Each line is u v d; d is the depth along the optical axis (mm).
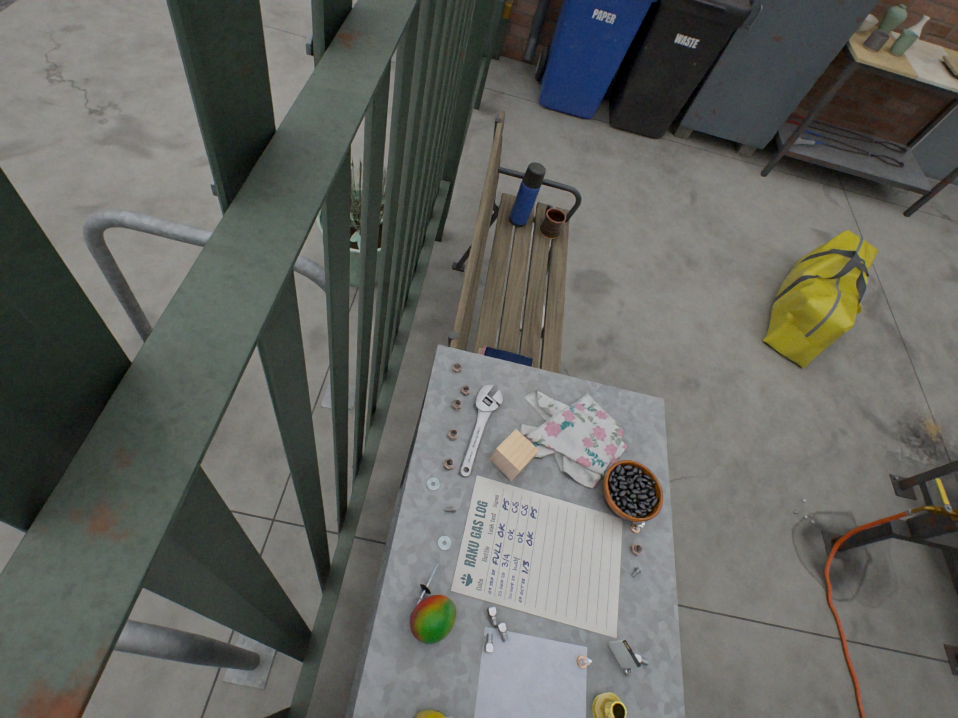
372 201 712
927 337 2918
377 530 1792
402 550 900
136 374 198
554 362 1768
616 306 2579
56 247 2141
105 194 2334
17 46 2740
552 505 994
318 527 989
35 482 180
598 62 3075
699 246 2955
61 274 156
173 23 190
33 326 161
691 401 2354
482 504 968
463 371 1118
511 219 2079
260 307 224
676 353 2491
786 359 2612
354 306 2273
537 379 1144
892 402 2596
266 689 1499
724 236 3050
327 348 2135
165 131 2618
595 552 962
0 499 157
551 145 3199
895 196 3678
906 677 1877
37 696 144
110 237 2218
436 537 922
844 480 2286
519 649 853
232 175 284
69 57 2773
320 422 1960
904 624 1983
